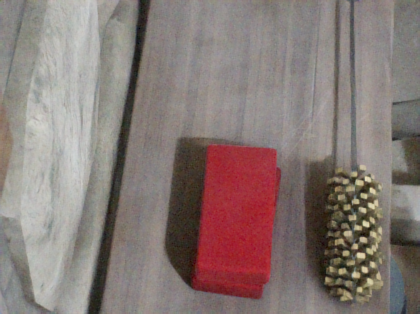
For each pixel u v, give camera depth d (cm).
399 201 163.1
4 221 66.5
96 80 84.8
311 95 101.3
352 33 102.1
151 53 103.9
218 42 104.5
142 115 100.3
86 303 88.9
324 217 94.8
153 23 105.7
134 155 98.1
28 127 65.5
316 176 96.9
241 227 89.3
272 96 101.3
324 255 90.9
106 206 95.2
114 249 93.4
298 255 92.9
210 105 100.8
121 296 91.1
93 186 91.1
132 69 104.4
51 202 70.3
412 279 154.3
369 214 92.1
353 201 90.9
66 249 78.5
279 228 94.3
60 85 70.1
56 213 72.6
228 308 90.5
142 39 114.1
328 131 99.3
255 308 90.5
